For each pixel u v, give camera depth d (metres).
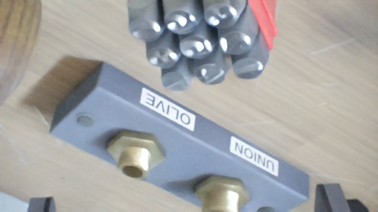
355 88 0.436
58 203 0.581
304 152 0.490
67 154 0.527
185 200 0.515
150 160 0.460
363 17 0.392
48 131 0.508
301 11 0.394
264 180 0.483
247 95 0.453
